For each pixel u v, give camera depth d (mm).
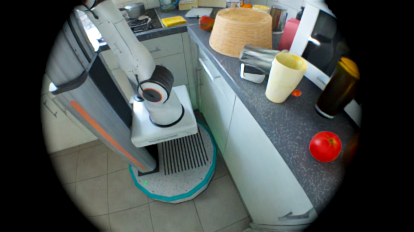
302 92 405
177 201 850
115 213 924
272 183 462
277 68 314
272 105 377
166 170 892
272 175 450
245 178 711
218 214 923
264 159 476
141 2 991
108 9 318
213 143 1004
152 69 480
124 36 370
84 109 392
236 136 671
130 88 1009
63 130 1037
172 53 931
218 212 931
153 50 834
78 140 1267
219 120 865
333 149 230
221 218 905
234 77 461
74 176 1093
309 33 369
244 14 537
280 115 354
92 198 984
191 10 940
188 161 926
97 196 998
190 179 852
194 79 1146
